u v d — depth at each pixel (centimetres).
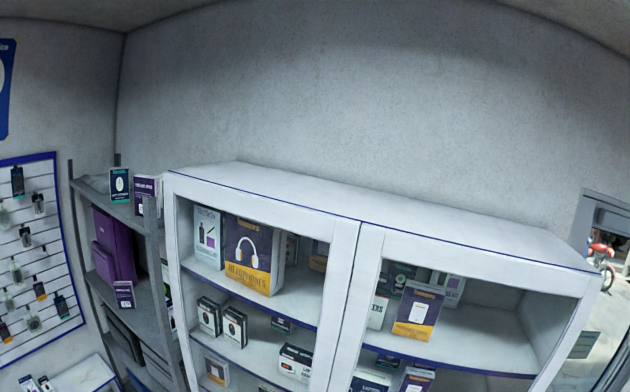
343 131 86.5
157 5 91.5
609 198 55.0
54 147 96.7
